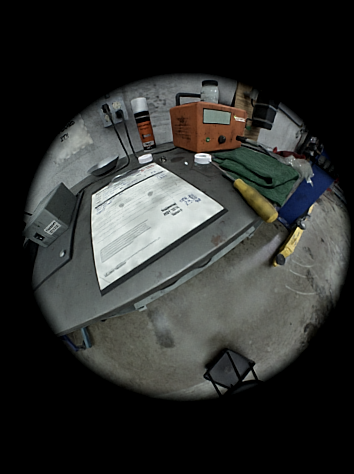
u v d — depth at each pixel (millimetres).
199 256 123
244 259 992
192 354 584
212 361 534
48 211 105
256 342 570
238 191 182
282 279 831
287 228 1127
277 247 1020
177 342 648
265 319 668
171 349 613
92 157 305
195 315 768
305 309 606
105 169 272
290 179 168
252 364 415
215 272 953
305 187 727
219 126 222
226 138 269
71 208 182
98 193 214
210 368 447
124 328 698
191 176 216
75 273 114
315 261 846
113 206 176
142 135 308
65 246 133
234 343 602
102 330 659
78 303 91
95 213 173
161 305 823
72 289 100
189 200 165
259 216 151
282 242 1046
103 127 237
